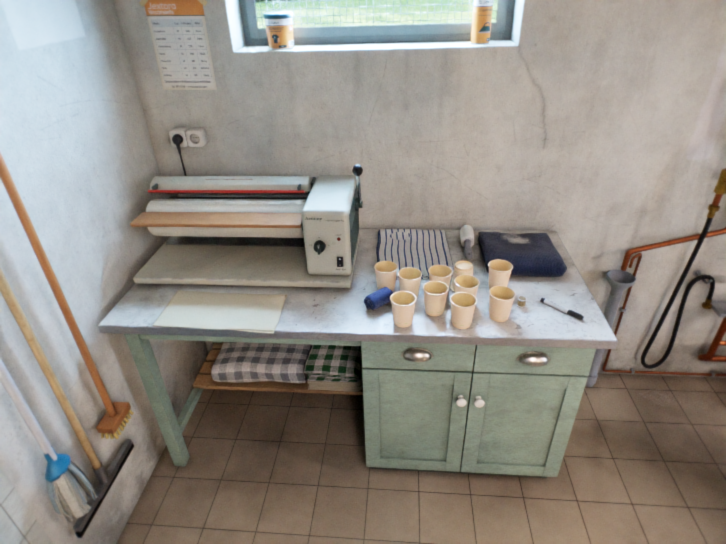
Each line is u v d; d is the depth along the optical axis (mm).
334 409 2241
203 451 2067
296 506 1840
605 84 1678
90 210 1565
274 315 1544
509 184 1902
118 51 1701
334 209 1534
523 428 1690
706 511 1772
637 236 1975
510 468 1801
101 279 1629
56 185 1410
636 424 2114
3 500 1241
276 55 1718
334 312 1551
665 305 2141
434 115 1784
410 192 1956
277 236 1738
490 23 1654
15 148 1260
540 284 1649
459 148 1842
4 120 1224
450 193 1943
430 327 1471
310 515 1808
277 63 1733
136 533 1771
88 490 1456
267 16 1677
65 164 1446
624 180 1854
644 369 2347
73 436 1504
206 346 2514
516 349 1492
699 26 1561
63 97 1432
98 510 1636
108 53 1644
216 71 1765
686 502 1804
